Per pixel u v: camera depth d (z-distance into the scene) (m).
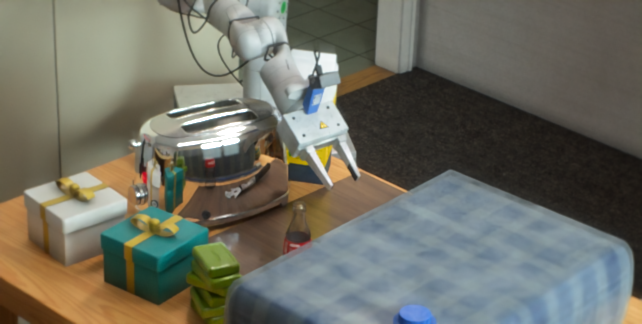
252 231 3.361
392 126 5.782
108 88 4.383
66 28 4.211
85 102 4.346
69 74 4.274
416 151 5.627
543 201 5.358
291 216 3.418
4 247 3.284
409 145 5.663
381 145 5.657
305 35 6.422
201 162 3.288
